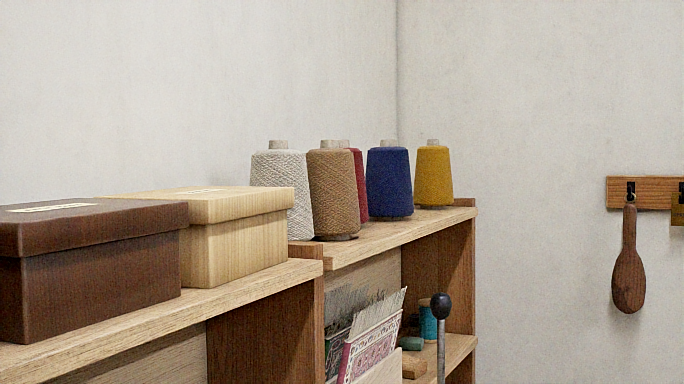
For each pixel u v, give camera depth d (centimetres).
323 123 148.9
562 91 168.6
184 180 107.3
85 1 88.8
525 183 174.1
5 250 56.0
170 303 71.5
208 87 112.3
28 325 57.0
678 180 157.1
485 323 181.3
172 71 104.3
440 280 178.0
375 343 120.0
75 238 60.3
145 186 99.4
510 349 178.8
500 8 173.7
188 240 78.7
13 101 79.5
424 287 180.1
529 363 176.9
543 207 172.6
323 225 113.6
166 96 103.1
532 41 170.8
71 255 61.0
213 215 77.2
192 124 108.8
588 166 167.2
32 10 81.5
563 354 173.0
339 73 155.4
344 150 115.4
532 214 173.9
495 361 180.8
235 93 119.2
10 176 79.3
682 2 155.8
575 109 167.5
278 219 93.5
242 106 121.1
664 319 162.1
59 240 58.8
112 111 93.4
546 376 175.2
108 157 92.9
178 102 105.6
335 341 113.4
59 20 85.1
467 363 176.4
